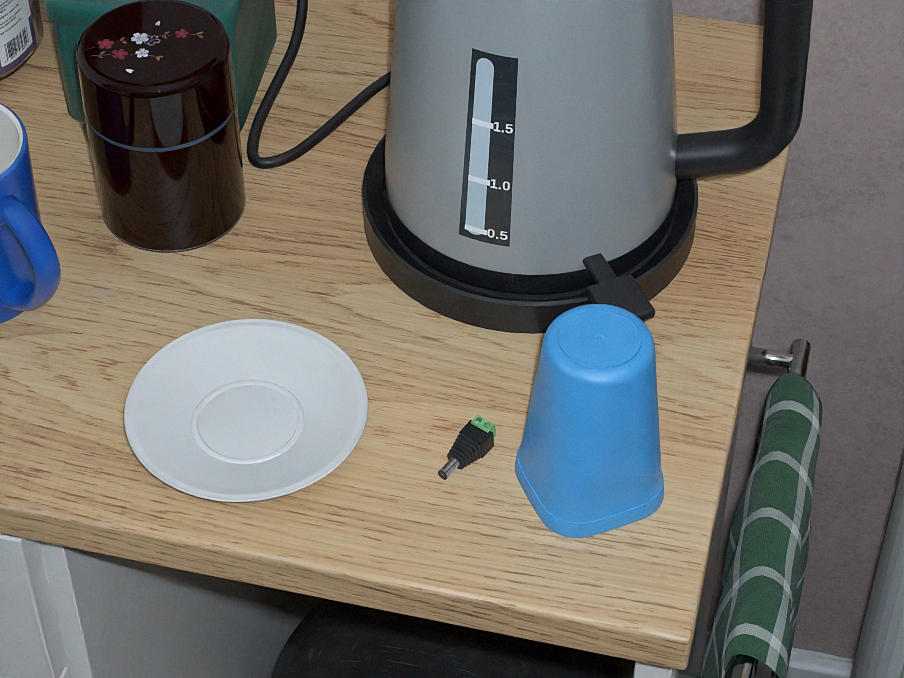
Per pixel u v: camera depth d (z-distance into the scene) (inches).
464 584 36.99
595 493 37.04
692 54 47.67
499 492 38.49
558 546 37.60
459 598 36.88
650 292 41.76
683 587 36.95
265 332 40.61
